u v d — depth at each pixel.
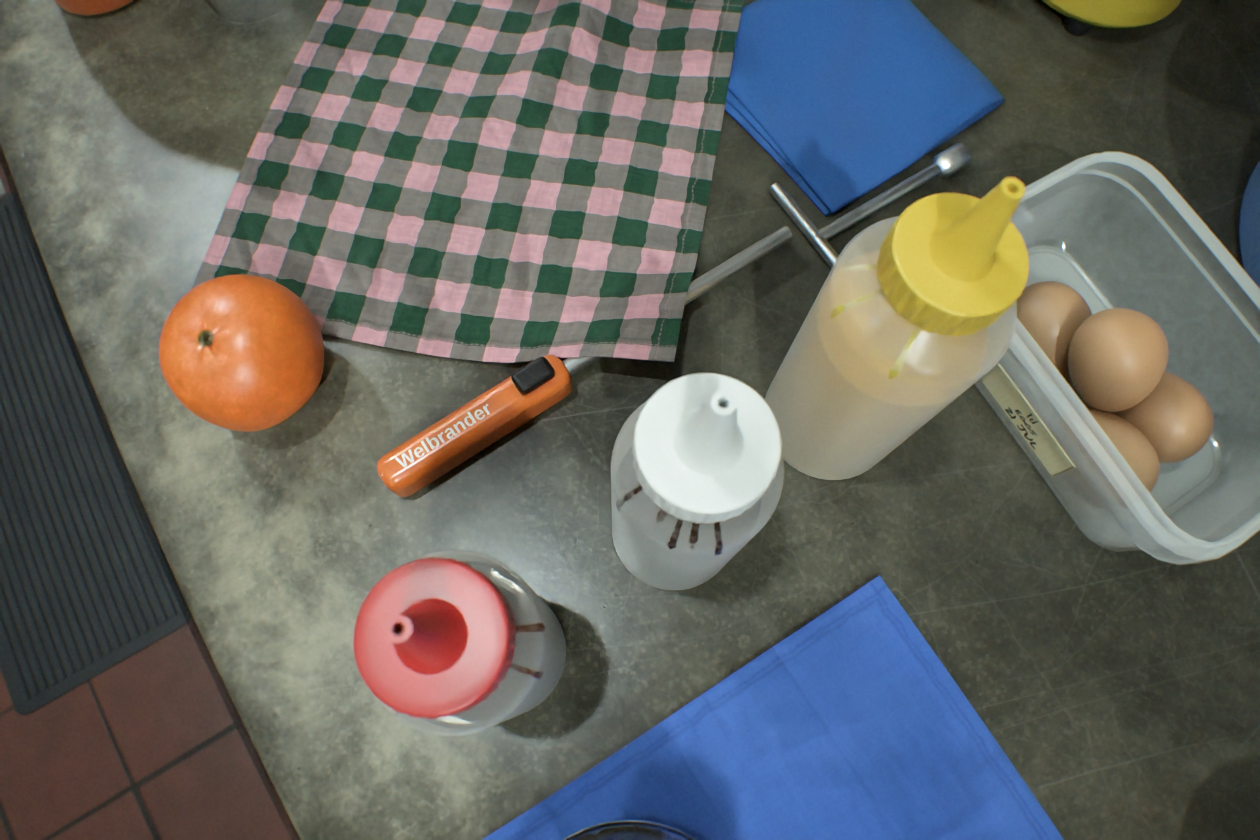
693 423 0.224
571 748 0.356
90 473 1.180
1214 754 0.358
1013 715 0.363
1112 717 0.363
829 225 0.430
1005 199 0.211
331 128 0.448
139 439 0.395
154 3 0.482
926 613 0.376
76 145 0.449
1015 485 0.396
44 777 1.049
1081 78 0.475
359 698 0.360
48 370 1.227
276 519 0.384
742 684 0.362
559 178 0.440
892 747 0.355
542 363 0.374
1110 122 0.466
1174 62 0.482
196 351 0.339
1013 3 0.492
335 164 0.441
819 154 0.443
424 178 0.438
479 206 0.434
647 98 0.461
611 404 0.405
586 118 0.452
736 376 0.411
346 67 0.462
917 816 0.346
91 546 1.144
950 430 0.404
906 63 0.458
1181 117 0.469
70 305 0.417
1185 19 0.494
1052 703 0.365
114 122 0.454
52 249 0.427
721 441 0.220
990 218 0.218
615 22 0.469
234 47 0.471
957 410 0.407
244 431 0.397
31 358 1.235
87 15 0.474
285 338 0.350
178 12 0.480
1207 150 0.462
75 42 0.473
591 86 0.459
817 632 0.370
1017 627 0.375
